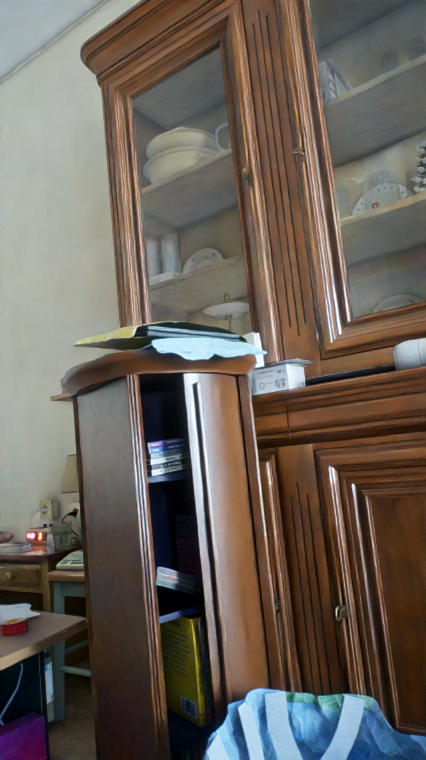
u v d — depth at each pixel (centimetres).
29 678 131.9
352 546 117.8
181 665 107.1
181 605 105.3
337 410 120.6
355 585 116.9
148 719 94.8
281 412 128.8
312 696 91.9
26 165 271.5
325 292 135.7
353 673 115.3
